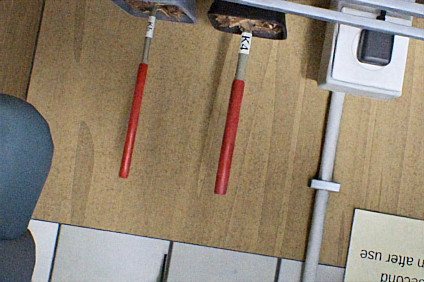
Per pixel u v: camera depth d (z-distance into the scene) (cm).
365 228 94.2
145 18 85.0
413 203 96.0
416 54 97.2
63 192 89.6
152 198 91.1
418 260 95.0
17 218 14.5
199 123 92.5
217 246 91.9
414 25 97.4
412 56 97.1
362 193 95.1
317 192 92.3
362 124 95.6
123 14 91.8
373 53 78.1
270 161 93.5
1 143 14.3
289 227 93.4
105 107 90.9
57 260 89.1
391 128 96.1
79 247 89.5
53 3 90.6
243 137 93.2
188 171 91.9
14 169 14.4
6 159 14.3
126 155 78.5
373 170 95.4
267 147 93.6
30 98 89.6
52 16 90.5
